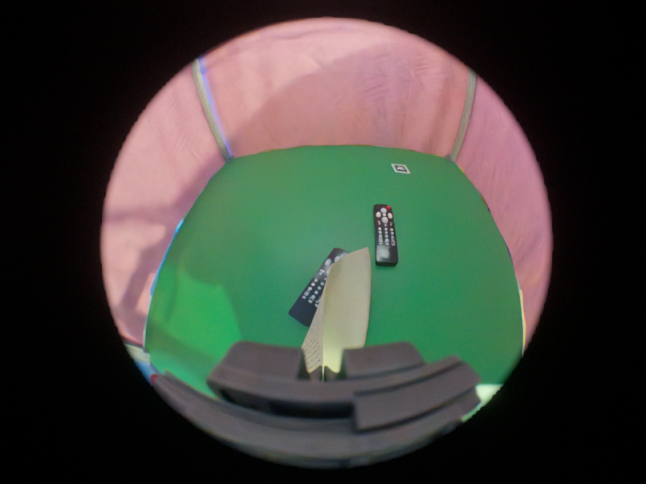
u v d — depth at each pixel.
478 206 0.436
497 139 0.275
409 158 0.611
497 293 0.260
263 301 0.326
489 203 0.428
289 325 0.296
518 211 0.256
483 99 0.231
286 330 0.290
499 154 0.299
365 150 0.654
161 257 0.404
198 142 0.521
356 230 0.410
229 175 0.649
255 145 0.710
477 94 0.244
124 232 0.222
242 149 0.735
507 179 0.290
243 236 0.430
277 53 0.301
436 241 0.373
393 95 0.451
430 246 0.366
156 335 0.249
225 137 0.646
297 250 0.391
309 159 0.632
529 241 0.213
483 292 0.274
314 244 0.396
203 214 0.512
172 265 0.393
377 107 0.521
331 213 0.448
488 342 0.200
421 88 0.385
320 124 0.621
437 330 0.255
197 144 0.520
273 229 0.433
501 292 0.257
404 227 0.404
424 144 0.612
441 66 0.236
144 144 0.221
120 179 0.161
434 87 0.349
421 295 0.304
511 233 0.305
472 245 0.352
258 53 0.286
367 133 0.644
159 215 0.391
